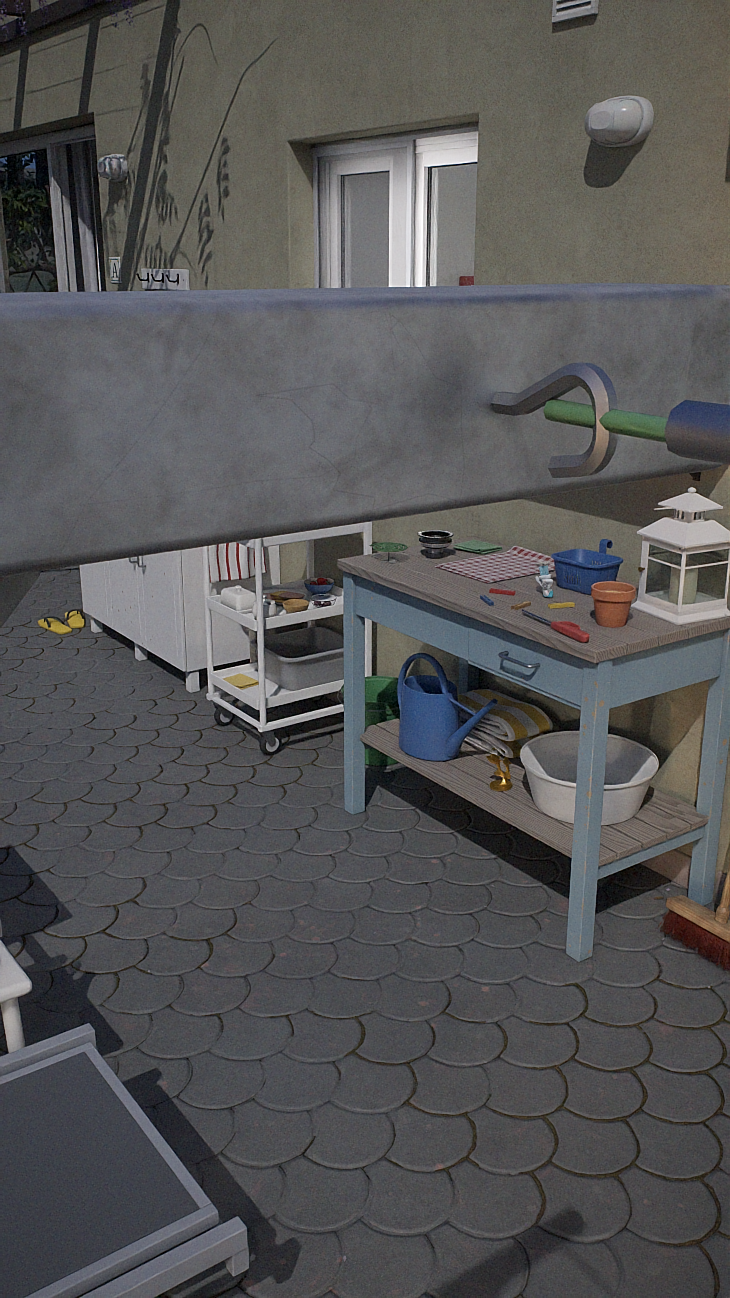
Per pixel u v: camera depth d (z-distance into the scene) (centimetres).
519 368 22.3
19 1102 207.9
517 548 368.2
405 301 20.4
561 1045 274.6
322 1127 248.9
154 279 538.0
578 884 301.0
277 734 432.6
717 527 299.1
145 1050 272.9
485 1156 241.0
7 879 347.7
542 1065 267.8
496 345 21.8
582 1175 236.3
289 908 332.1
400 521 426.9
